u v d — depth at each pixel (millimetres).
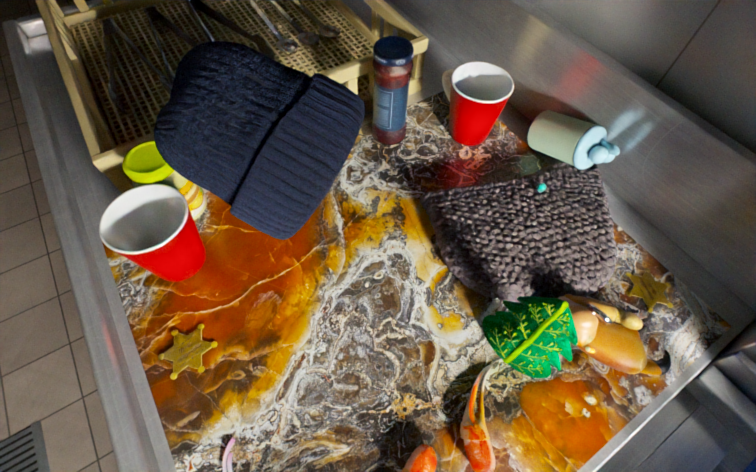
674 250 546
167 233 505
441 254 512
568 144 555
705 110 482
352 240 535
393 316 480
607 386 444
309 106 396
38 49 734
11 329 1328
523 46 618
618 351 426
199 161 399
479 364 453
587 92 561
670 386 449
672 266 533
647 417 431
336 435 409
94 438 1166
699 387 463
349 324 472
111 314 467
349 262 517
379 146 629
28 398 1218
